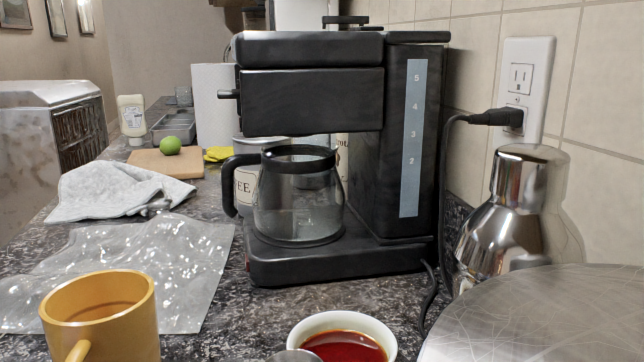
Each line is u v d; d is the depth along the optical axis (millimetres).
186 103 2187
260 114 477
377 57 485
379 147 535
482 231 289
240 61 460
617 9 322
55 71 4386
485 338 151
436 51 502
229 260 621
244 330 470
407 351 437
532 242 270
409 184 545
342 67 490
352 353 370
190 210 807
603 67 337
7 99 2293
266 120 480
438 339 156
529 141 417
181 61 2523
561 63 378
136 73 2493
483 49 488
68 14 4892
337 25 940
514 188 277
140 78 2505
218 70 1199
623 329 147
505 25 448
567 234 275
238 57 459
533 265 269
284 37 460
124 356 342
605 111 338
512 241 274
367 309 506
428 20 610
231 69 1225
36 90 2327
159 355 383
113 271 395
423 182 548
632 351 136
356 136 624
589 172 357
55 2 4466
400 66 499
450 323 164
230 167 565
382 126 512
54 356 337
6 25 3377
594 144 350
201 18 2478
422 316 483
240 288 550
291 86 475
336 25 939
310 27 929
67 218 762
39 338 460
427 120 525
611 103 332
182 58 2519
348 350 374
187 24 2472
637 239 319
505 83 446
